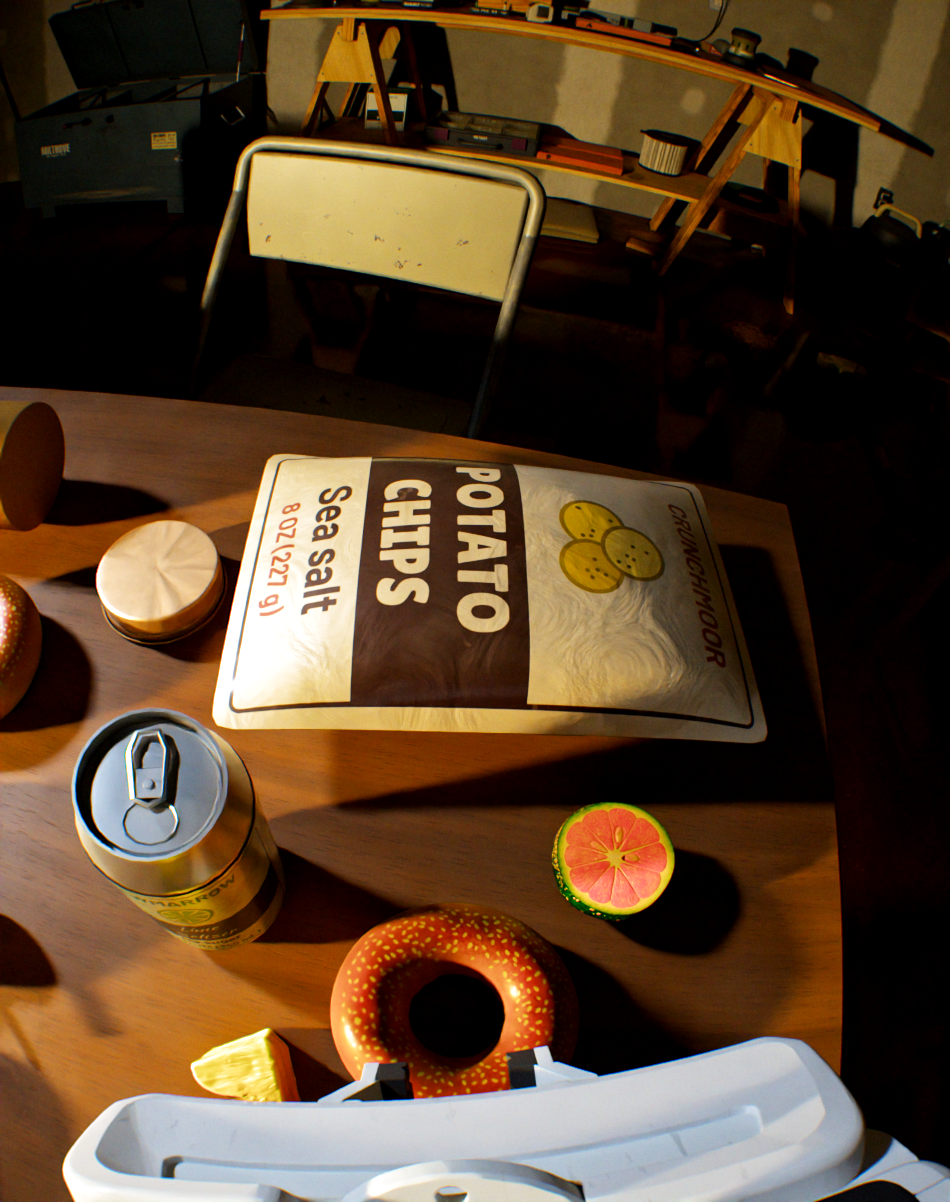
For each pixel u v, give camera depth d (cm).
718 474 170.9
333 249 91.8
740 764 38.4
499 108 245.8
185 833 20.9
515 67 230.0
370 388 102.2
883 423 201.4
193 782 22.0
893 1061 89.0
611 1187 11.4
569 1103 15.7
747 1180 10.6
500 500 37.8
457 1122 15.3
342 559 35.6
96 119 201.5
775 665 42.9
